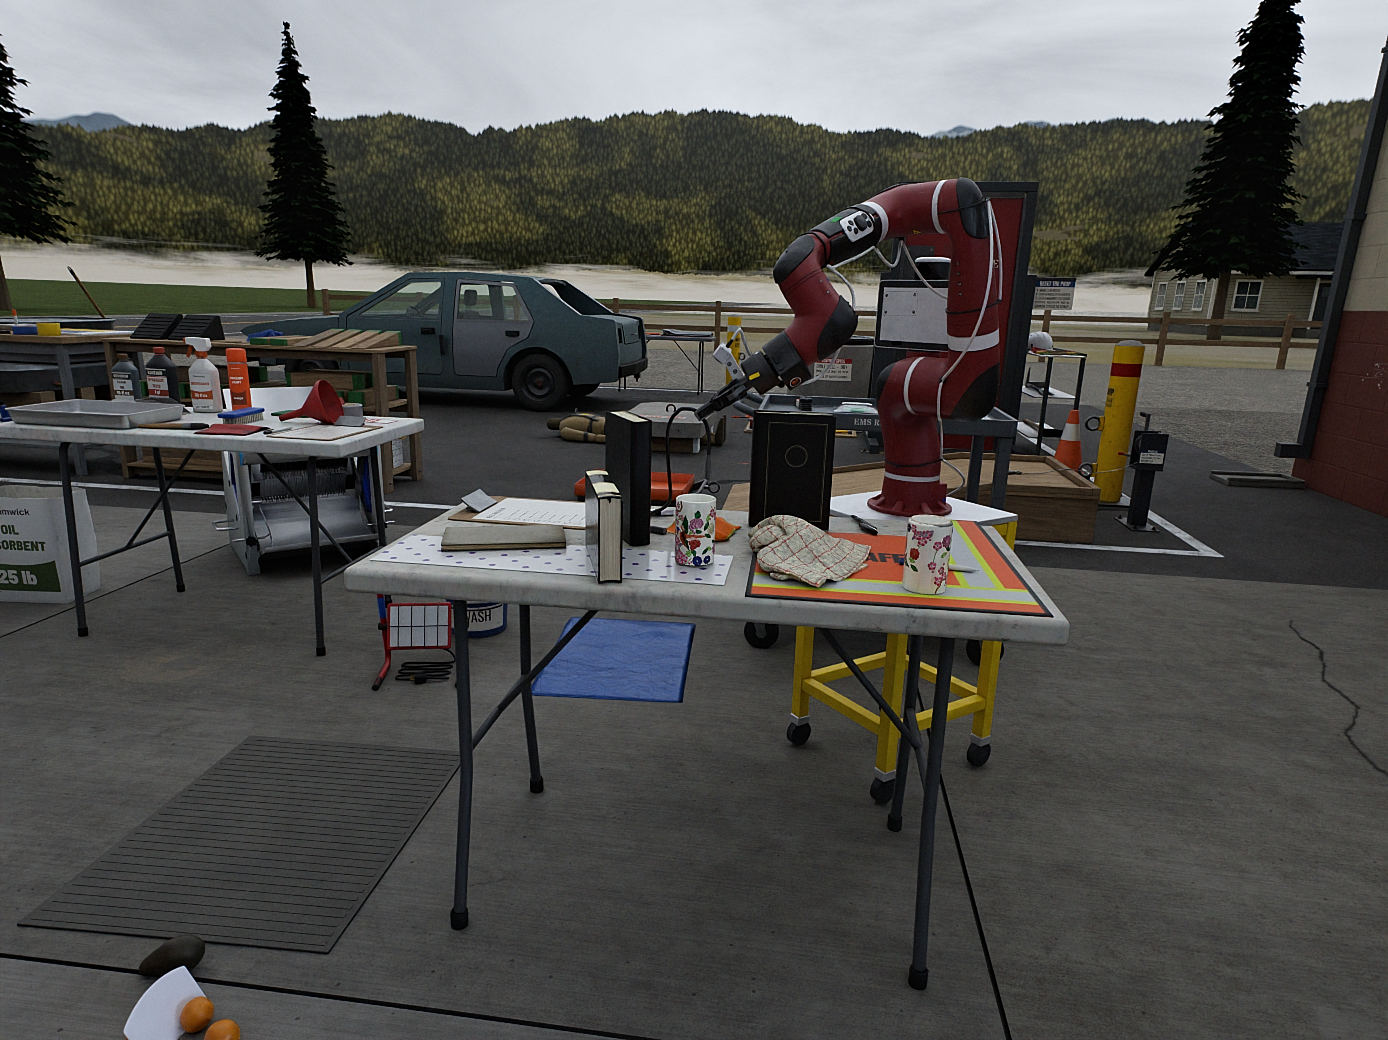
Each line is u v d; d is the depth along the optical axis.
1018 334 7.105
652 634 3.174
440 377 9.152
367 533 3.996
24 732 2.399
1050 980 1.615
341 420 3.015
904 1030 1.494
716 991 1.563
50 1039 1.441
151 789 2.142
